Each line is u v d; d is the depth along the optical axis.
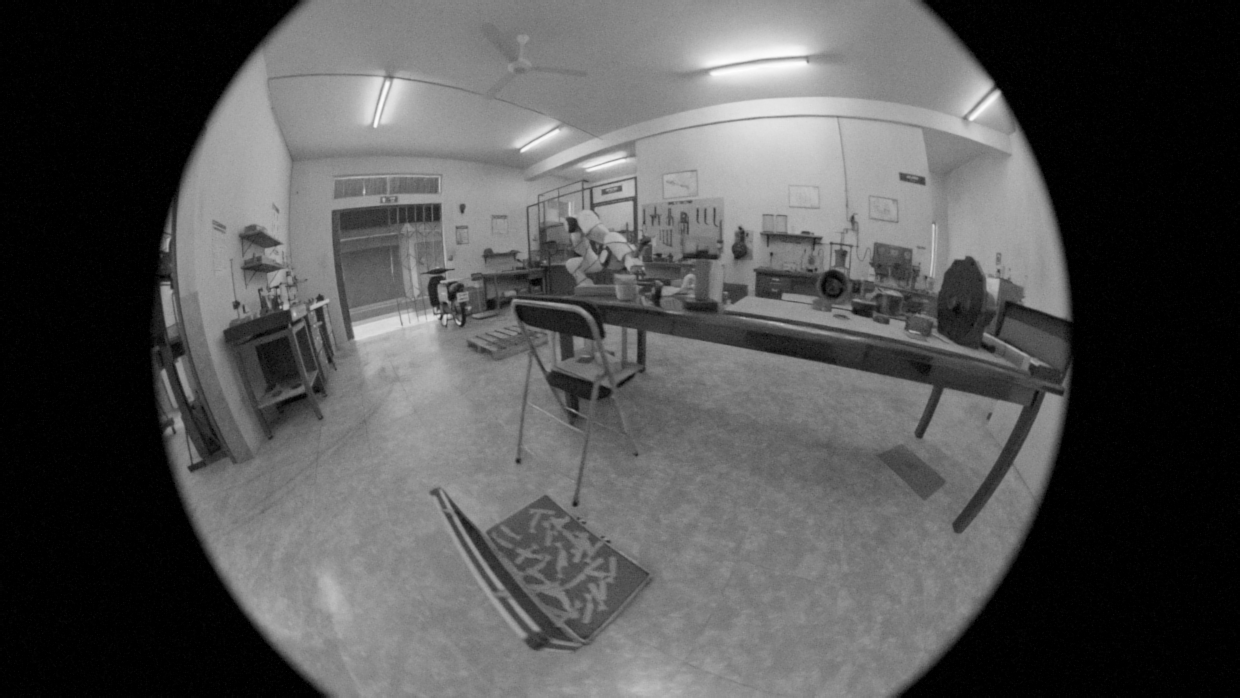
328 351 2.005
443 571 0.554
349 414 1.341
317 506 0.579
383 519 0.677
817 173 2.363
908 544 0.386
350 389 1.704
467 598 0.484
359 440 1.108
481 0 0.805
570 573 0.582
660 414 1.553
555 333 3.192
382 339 3.340
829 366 2.026
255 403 0.718
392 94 1.608
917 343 0.431
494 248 5.503
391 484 0.870
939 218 2.257
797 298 1.187
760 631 0.364
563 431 1.409
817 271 2.714
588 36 1.521
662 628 0.439
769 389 1.744
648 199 4.009
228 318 0.569
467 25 1.051
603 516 0.867
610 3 1.072
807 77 1.580
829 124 1.981
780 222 2.764
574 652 0.342
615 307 1.036
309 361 1.460
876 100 1.353
